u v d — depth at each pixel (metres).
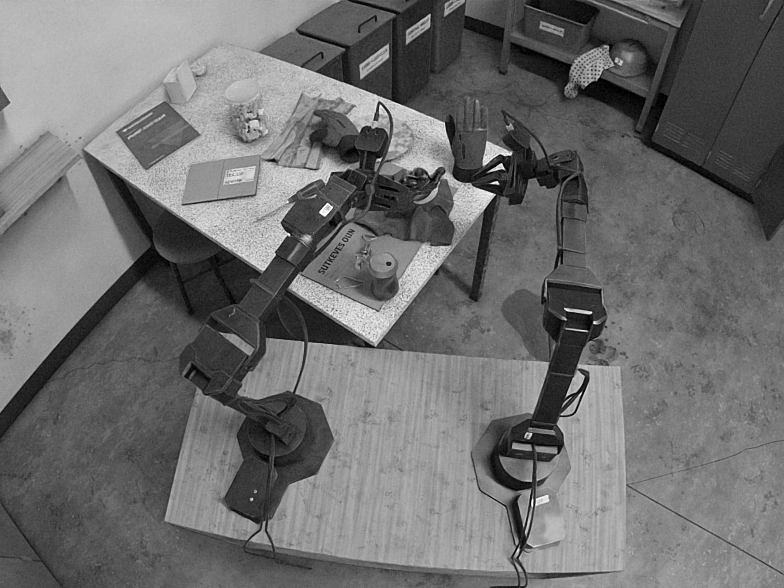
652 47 2.425
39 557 1.504
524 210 2.275
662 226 2.207
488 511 1.003
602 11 2.456
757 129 1.939
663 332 1.923
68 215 1.672
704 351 1.865
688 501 1.558
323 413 1.123
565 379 0.822
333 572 1.520
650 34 2.374
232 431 1.114
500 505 1.008
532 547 0.914
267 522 0.929
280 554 1.553
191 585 1.487
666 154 2.452
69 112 1.468
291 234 0.776
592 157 2.449
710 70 1.906
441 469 1.056
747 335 1.887
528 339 1.939
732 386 1.774
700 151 2.245
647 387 1.805
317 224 0.773
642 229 2.200
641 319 1.960
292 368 1.193
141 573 1.500
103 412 1.830
